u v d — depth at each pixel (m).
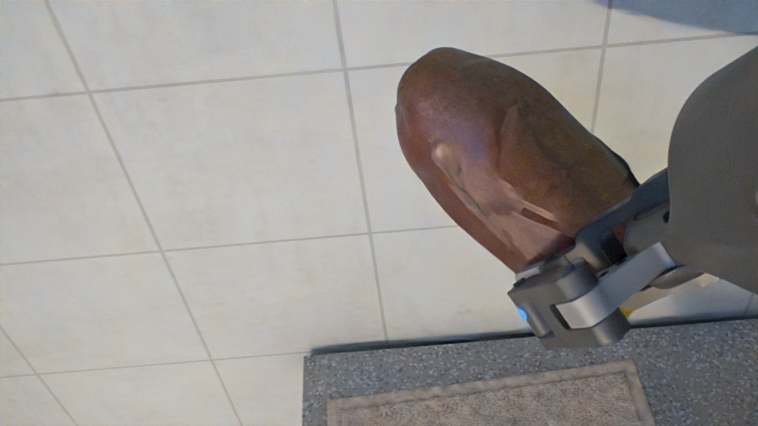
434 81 0.341
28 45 0.463
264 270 0.625
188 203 0.566
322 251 0.612
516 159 0.337
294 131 0.521
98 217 0.572
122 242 0.593
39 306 0.644
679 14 0.470
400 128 0.357
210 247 0.602
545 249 0.342
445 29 0.469
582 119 0.526
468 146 0.336
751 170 0.205
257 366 0.726
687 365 0.667
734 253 0.225
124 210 0.568
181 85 0.489
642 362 0.672
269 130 0.520
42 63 0.472
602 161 0.353
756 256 0.218
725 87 0.222
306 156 0.538
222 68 0.482
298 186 0.559
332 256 0.617
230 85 0.491
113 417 0.780
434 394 0.662
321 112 0.511
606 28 0.474
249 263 0.618
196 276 0.626
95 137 0.516
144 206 0.566
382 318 0.681
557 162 0.341
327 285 0.643
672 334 0.687
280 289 0.644
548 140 0.343
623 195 0.349
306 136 0.525
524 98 0.345
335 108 0.509
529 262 0.349
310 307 0.664
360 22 0.463
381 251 0.615
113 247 0.596
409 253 0.619
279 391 0.760
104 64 0.475
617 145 0.545
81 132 0.513
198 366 0.721
